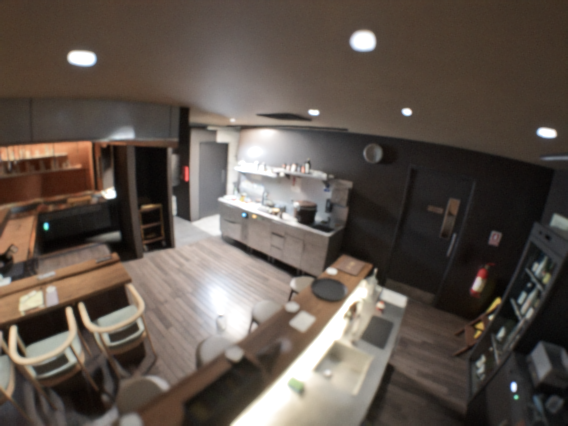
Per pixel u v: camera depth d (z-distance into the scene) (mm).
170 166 3782
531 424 580
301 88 1105
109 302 2232
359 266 2074
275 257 4027
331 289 1710
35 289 1467
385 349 1326
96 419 1137
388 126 2045
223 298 3033
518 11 199
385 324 1565
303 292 1660
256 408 917
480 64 425
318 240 3411
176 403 740
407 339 2416
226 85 1134
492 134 1193
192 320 2533
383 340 1404
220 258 4109
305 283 2350
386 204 3272
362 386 1059
